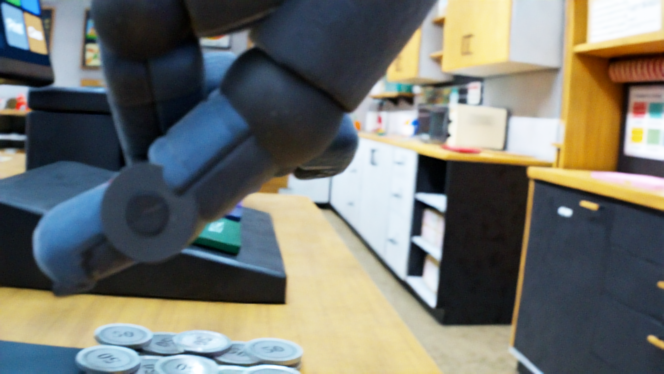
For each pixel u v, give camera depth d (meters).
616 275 1.787
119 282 0.358
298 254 0.516
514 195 3.072
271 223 0.539
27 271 0.349
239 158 0.102
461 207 3.037
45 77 0.575
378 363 0.292
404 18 0.101
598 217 1.919
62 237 0.101
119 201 0.100
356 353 0.304
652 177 2.104
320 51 0.097
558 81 3.063
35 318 0.305
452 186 3.018
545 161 3.076
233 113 0.101
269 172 0.107
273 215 0.702
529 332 2.344
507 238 3.093
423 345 2.798
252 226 0.498
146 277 0.360
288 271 0.457
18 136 6.193
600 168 2.457
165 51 0.099
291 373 0.256
